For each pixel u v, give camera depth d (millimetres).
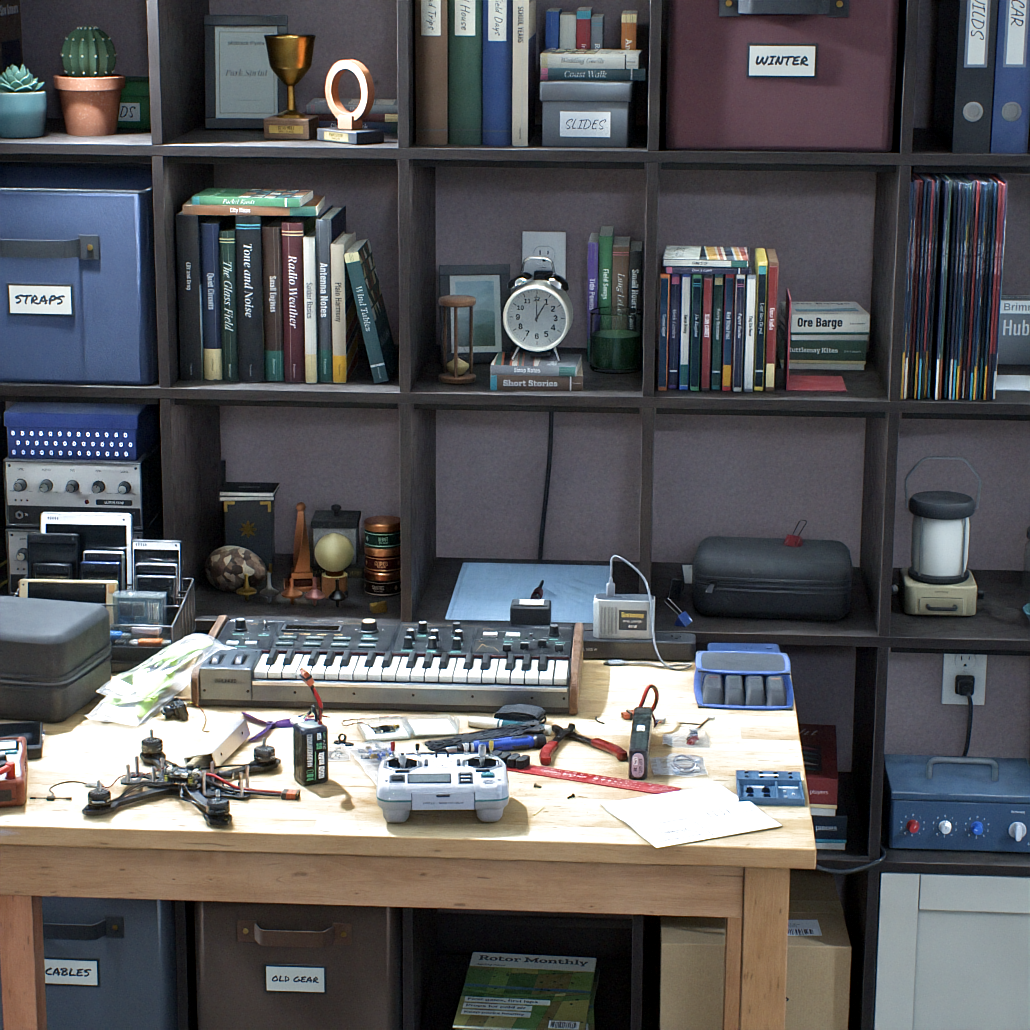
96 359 3555
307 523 4033
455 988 4035
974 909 3670
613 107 3449
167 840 2872
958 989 3709
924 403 3485
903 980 3706
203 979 3791
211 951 3777
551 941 4176
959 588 3660
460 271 3732
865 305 3884
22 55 3776
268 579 3705
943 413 3497
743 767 3083
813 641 3582
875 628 3614
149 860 2919
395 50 3833
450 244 3903
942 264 3451
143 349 3548
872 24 3368
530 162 3447
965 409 3483
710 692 3314
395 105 3654
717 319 3536
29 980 3660
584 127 3460
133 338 3543
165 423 3565
